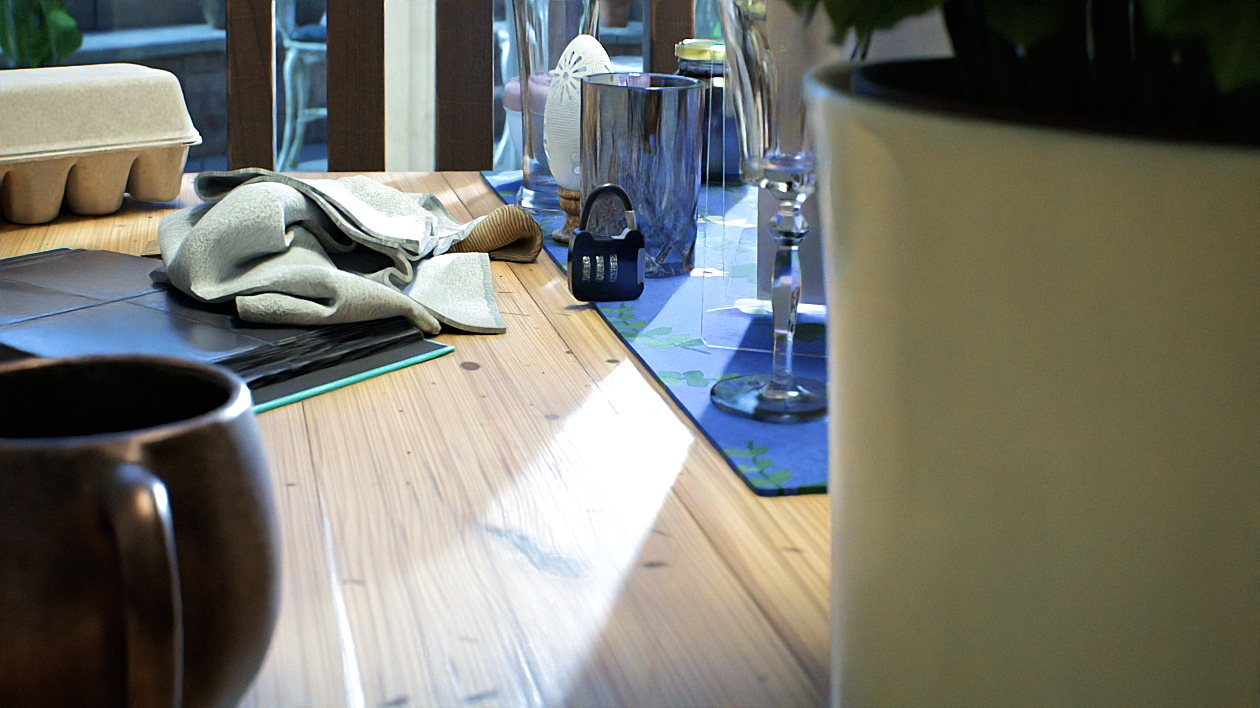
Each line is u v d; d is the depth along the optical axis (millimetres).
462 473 687
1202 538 378
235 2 1420
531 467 698
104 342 789
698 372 831
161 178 1172
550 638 542
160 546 391
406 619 551
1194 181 354
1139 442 375
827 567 608
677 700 504
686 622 558
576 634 545
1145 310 367
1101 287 369
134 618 387
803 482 683
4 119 1077
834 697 469
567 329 912
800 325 927
